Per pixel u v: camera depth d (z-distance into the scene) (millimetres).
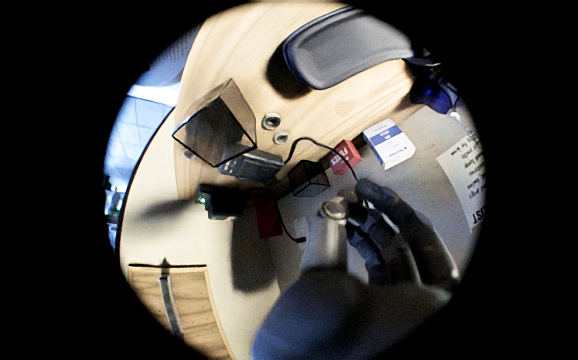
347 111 198
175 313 136
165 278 163
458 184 123
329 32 59
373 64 87
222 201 326
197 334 146
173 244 278
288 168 342
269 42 79
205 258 342
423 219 63
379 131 229
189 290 227
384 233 93
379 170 277
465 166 108
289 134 230
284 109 176
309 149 286
